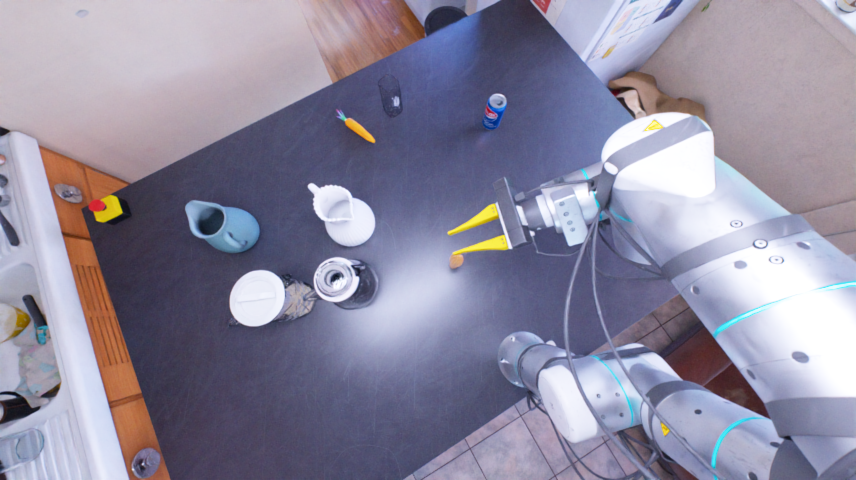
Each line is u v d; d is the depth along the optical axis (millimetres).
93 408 854
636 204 317
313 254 952
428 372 864
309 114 1073
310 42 1334
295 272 939
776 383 204
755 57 1294
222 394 859
